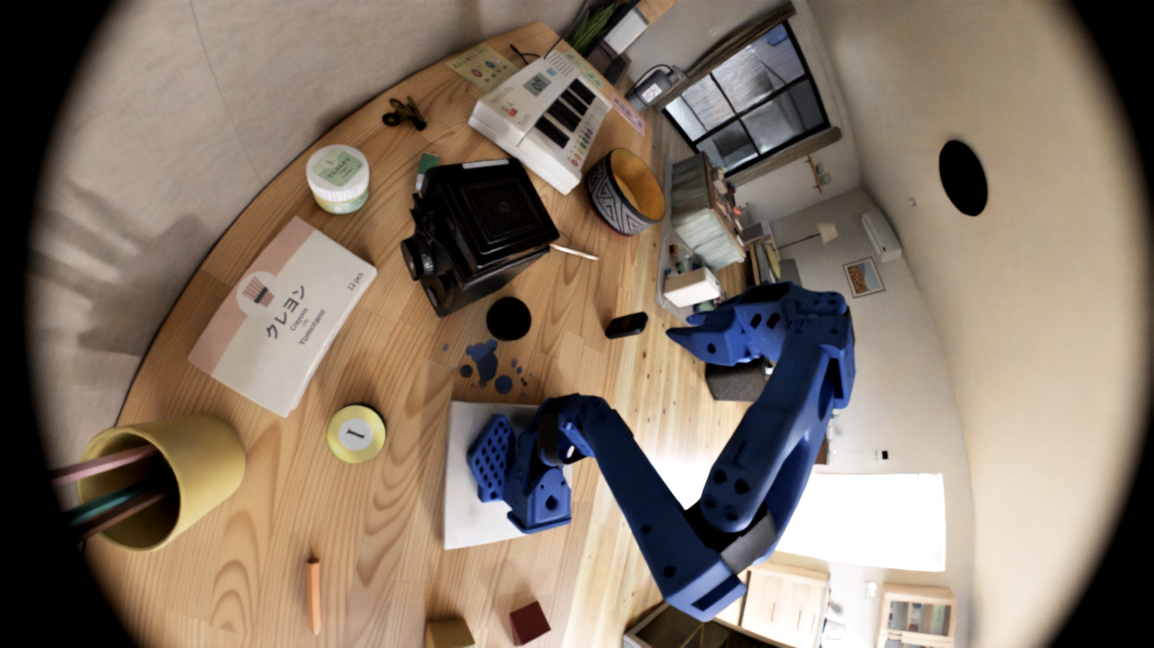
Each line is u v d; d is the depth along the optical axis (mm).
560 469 216
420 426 209
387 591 136
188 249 88
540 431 208
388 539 157
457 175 145
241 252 130
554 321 343
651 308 1745
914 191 1555
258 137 113
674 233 2279
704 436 1849
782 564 1956
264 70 84
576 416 196
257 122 105
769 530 73
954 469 1181
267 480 111
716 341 191
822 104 2424
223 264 118
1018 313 596
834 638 1073
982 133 547
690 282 1698
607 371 384
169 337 79
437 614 152
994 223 678
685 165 2594
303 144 169
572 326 361
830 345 105
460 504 197
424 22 207
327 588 107
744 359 191
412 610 141
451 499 193
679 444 1612
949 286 1373
